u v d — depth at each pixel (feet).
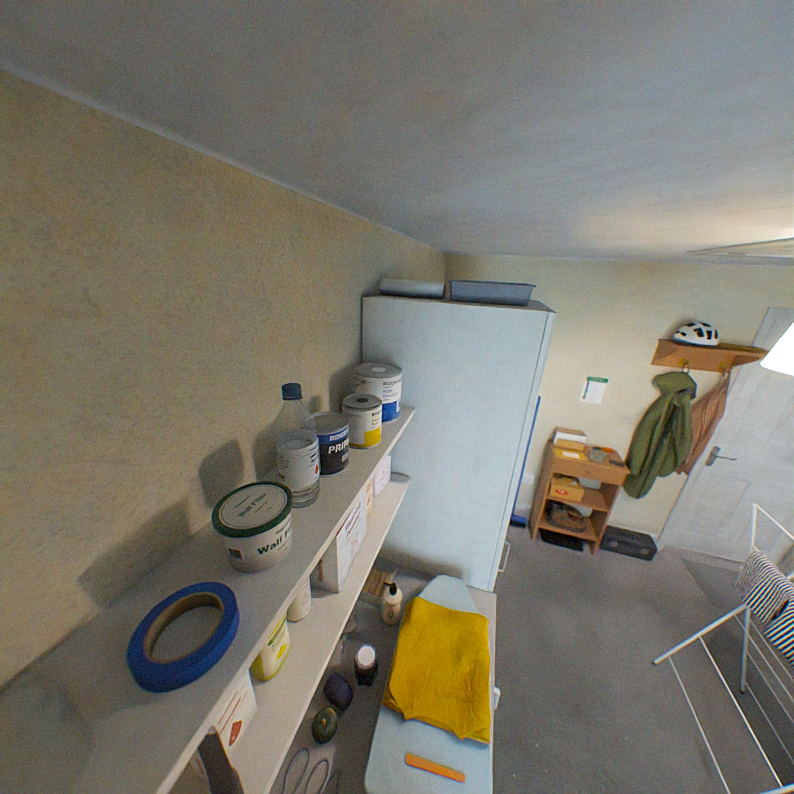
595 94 0.891
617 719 5.318
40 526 1.112
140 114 1.171
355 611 3.929
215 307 1.662
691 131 1.071
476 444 3.554
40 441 1.077
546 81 0.844
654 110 0.955
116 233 1.194
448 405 3.488
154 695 1.097
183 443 1.604
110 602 1.380
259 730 1.724
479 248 6.055
